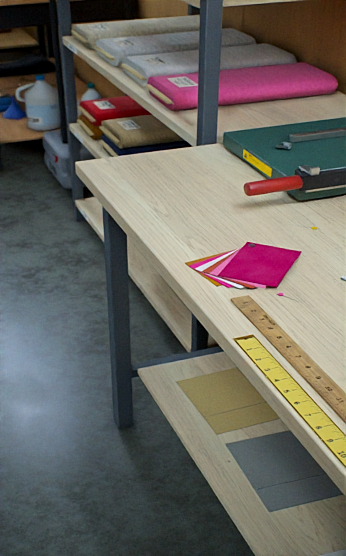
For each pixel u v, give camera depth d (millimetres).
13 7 3312
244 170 1662
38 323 2594
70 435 2121
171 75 2159
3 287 2797
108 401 2243
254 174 1643
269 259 1310
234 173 1649
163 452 2060
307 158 1613
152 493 1935
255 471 1692
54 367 2385
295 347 1098
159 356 2428
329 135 1711
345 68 2159
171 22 2721
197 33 2578
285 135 1731
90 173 1656
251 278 1257
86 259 2969
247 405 1883
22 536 1823
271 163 1592
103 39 2520
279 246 1366
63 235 3142
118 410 2096
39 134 3749
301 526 1561
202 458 1730
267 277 1259
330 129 1721
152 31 2641
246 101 2092
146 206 1513
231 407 1877
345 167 1524
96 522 1857
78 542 1806
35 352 2453
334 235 1400
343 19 2115
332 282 1259
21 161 3829
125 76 2341
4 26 3346
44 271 2893
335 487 1650
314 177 1469
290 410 988
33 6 3336
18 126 3850
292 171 1555
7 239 3117
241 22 2647
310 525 1563
